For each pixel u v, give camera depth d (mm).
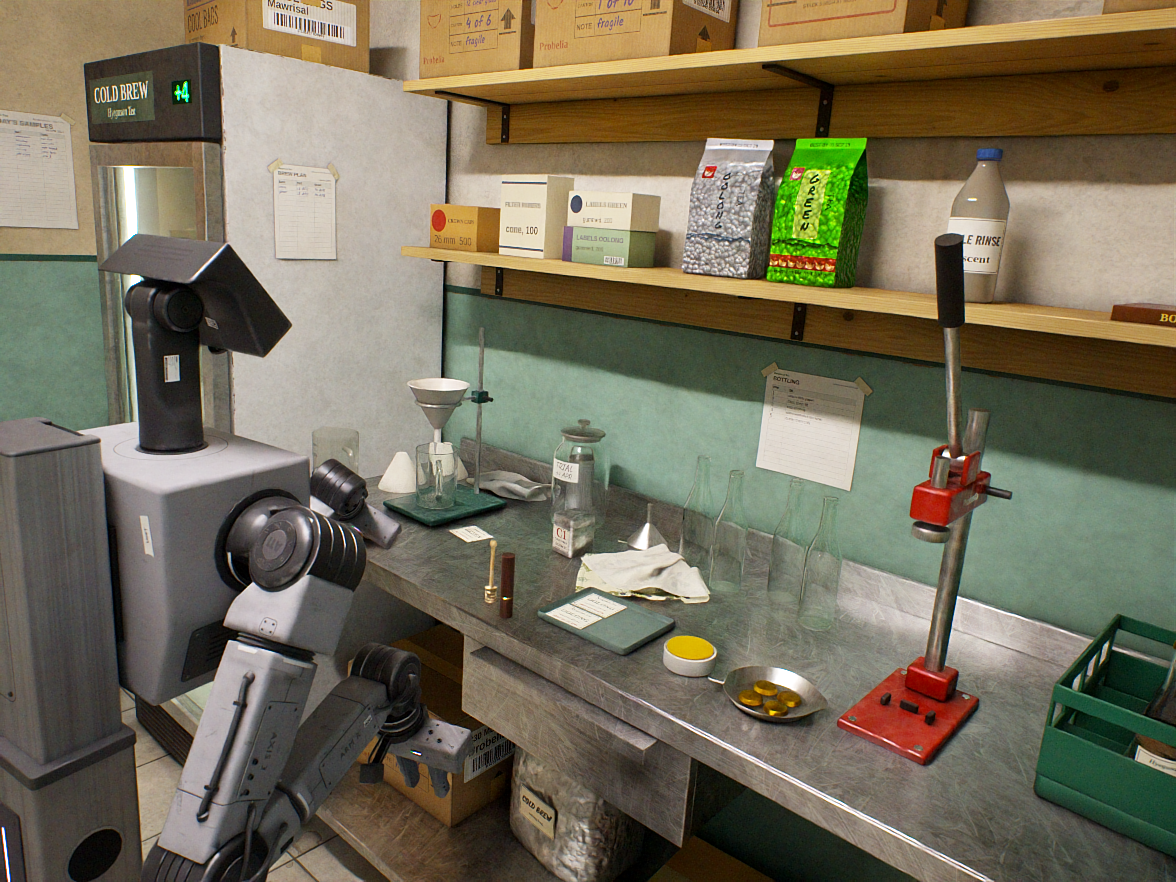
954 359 1007
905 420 1497
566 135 1902
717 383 1746
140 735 2474
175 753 2334
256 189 1822
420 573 1558
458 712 1877
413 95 2060
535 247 1813
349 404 2107
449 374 2314
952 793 1030
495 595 1459
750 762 1077
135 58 1870
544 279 2008
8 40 2219
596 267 1607
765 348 1661
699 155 1701
